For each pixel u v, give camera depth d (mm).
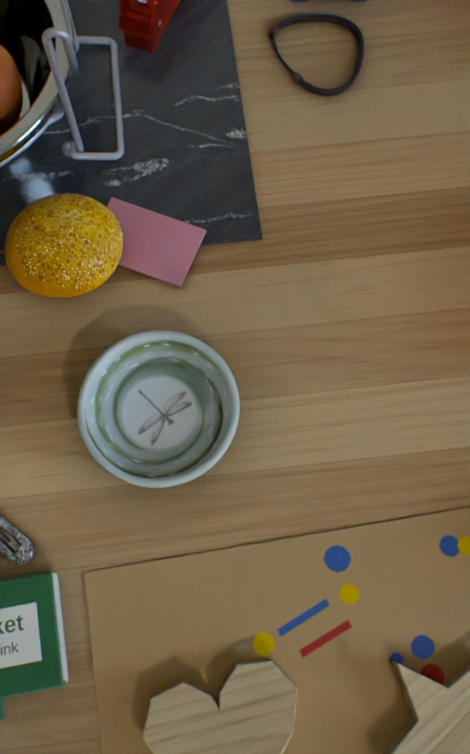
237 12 542
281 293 466
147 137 503
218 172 494
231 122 507
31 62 507
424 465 429
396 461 430
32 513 422
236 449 433
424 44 531
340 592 405
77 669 394
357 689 389
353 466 430
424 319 460
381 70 523
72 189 490
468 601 403
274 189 492
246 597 405
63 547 416
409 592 405
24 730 385
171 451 424
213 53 526
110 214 458
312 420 439
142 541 416
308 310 462
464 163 497
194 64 523
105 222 448
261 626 399
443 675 391
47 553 415
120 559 413
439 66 524
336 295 466
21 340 457
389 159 499
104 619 401
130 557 413
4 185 492
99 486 427
